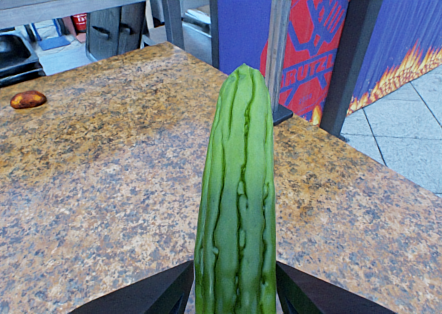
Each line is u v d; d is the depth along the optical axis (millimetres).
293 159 443
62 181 418
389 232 347
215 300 115
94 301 85
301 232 349
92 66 692
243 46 950
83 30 2803
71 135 496
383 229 350
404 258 322
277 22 408
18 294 301
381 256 325
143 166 438
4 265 325
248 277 113
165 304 97
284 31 422
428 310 282
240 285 114
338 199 385
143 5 929
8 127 517
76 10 710
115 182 414
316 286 99
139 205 384
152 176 422
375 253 327
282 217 366
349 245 335
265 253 123
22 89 617
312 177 415
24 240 348
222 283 114
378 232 347
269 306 115
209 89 601
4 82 843
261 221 124
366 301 85
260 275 116
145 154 457
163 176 422
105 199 392
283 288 119
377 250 330
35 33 2670
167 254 331
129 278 311
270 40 433
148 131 501
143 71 667
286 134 488
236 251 117
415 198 384
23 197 397
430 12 1606
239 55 961
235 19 875
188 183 411
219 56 914
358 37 1172
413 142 1566
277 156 448
